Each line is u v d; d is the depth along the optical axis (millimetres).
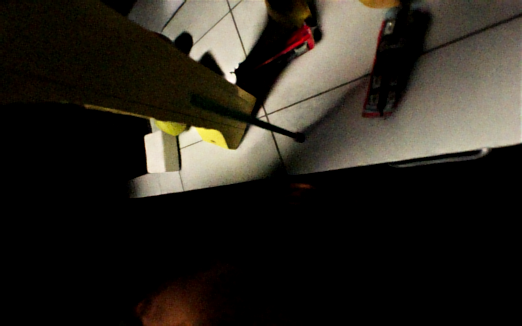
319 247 381
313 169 154
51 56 65
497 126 96
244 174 199
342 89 138
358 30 130
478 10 97
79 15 65
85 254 1472
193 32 238
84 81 75
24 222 1271
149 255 1746
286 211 533
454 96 104
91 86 77
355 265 438
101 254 1553
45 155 639
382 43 107
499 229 608
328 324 187
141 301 167
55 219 1399
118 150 645
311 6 148
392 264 785
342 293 359
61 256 1361
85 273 1436
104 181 476
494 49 95
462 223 657
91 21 68
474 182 636
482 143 99
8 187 697
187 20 244
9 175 708
